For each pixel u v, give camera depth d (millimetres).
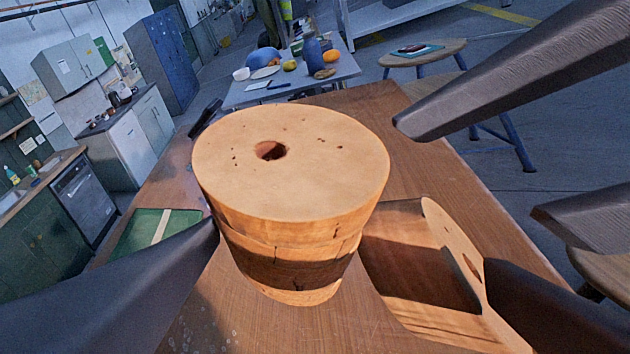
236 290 377
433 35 2107
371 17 2645
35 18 2560
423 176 374
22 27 2425
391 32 2548
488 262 55
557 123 1063
